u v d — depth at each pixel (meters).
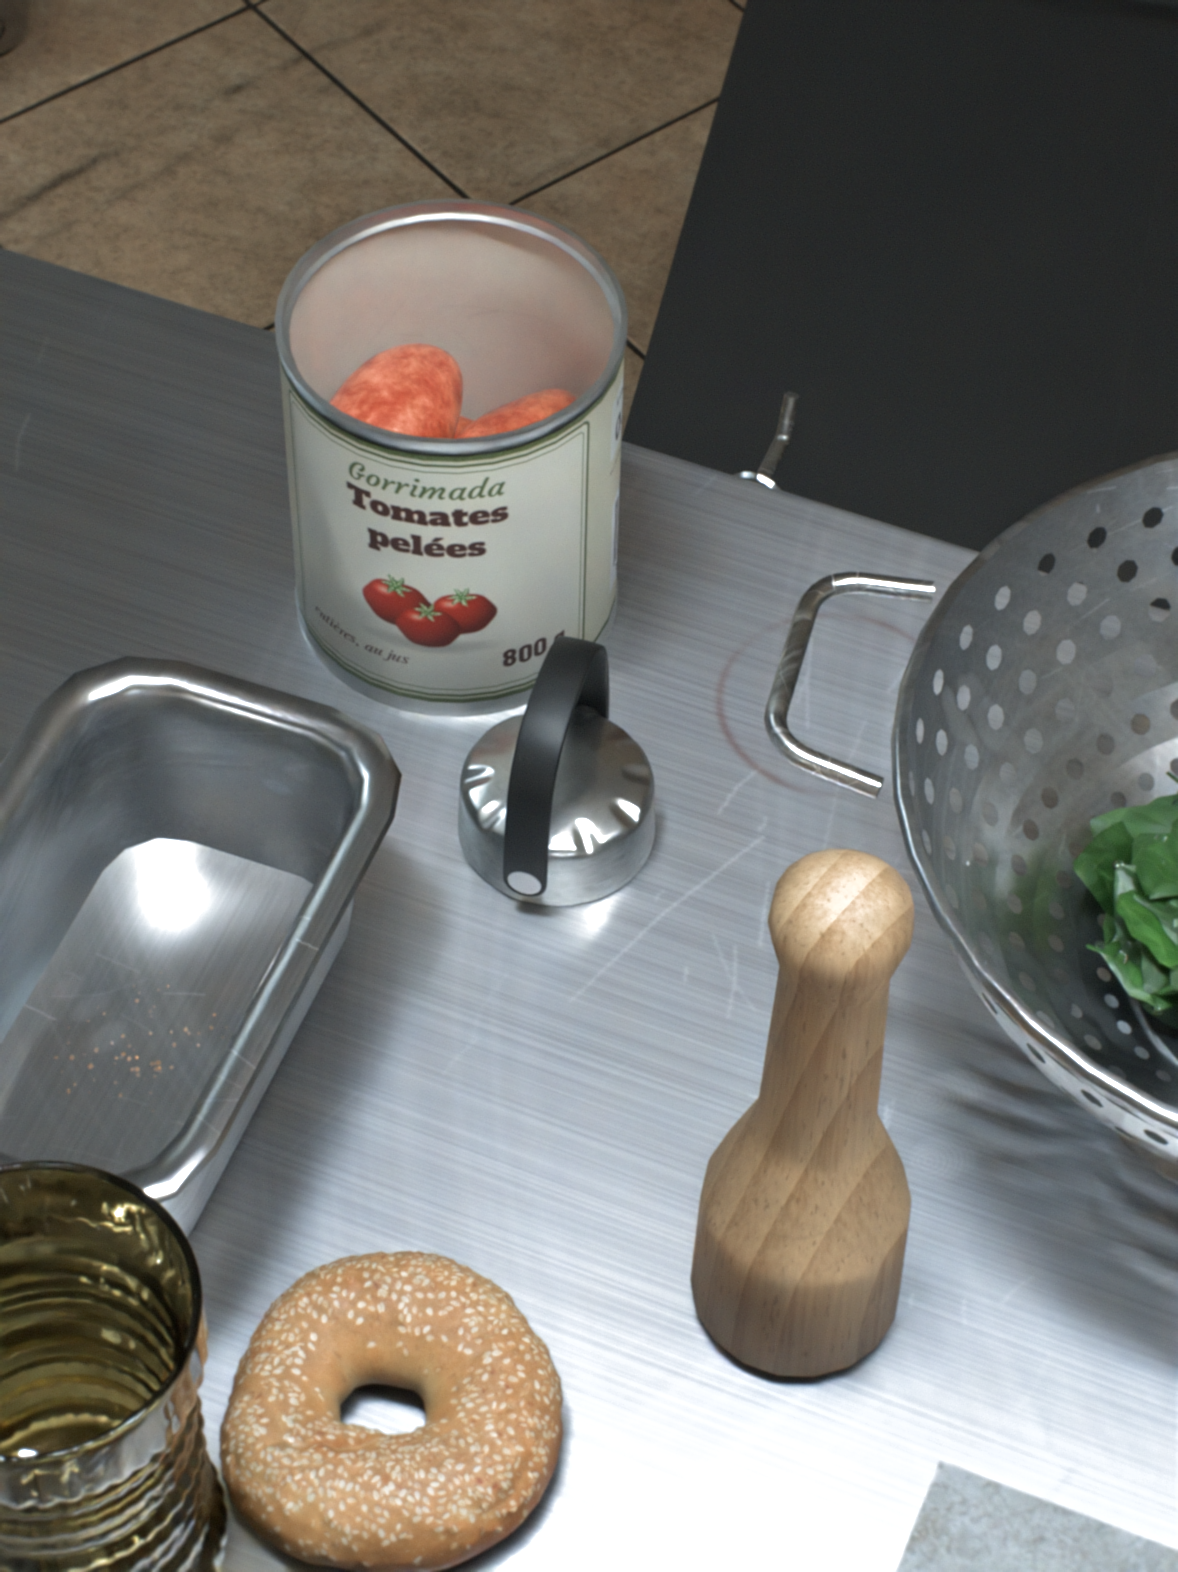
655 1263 0.915
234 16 2.649
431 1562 0.846
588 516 0.995
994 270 1.598
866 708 1.039
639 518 1.086
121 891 0.987
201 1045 0.954
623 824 0.978
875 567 1.075
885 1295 0.876
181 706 0.958
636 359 2.415
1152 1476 0.878
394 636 1.010
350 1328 0.875
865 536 1.083
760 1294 0.863
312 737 0.946
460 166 2.541
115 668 0.958
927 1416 0.888
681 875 0.997
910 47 1.698
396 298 1.029
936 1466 0.879
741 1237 0.855
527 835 0.960
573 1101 0.947
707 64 2.619
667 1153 0.937
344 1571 0.858
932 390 1.547
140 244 2.481
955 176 1.639
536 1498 0.857
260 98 2.585
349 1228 0.920
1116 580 0.959
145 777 0.980
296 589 1.060
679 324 1.560
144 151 2.544
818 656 1.051
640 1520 0.868
